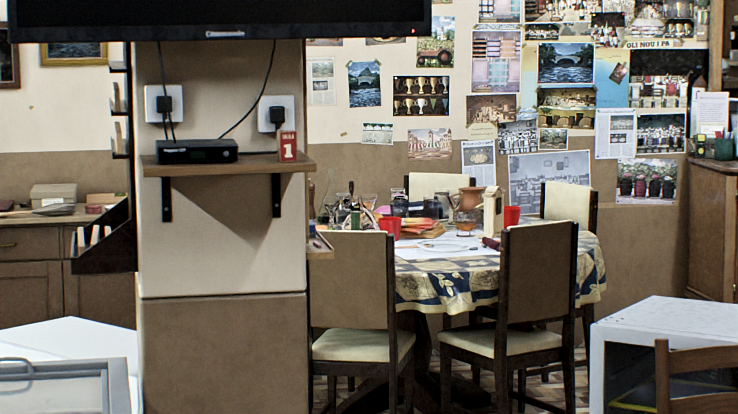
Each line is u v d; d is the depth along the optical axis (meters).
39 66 6.978
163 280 3.686
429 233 6.307
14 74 6.945
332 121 7.250
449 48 7.298
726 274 7.189
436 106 7.327
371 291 5.562
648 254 7.625
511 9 7.323
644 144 7.538
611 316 4.376
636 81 7.483
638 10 7.434
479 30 7.310
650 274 7.642
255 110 3.666
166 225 3.668
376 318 5.577
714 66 7.458
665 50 7.487
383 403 6.327
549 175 7.475
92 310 6.765
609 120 7.488
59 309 6.732
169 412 3.735
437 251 6.002
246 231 3.704
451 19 7.280
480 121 7.375
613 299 7.626
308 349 5.646
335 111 7.246
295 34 3.442
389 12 3.472
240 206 3.693
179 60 3.618
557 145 7.460
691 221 7.567
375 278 5.551
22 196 7.047
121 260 3.669
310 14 3.441
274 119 3.616
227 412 3.760
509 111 7.392
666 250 7.638
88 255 3.654
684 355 3.921
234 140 3.518
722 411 3.970
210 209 3.681
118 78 7.047
